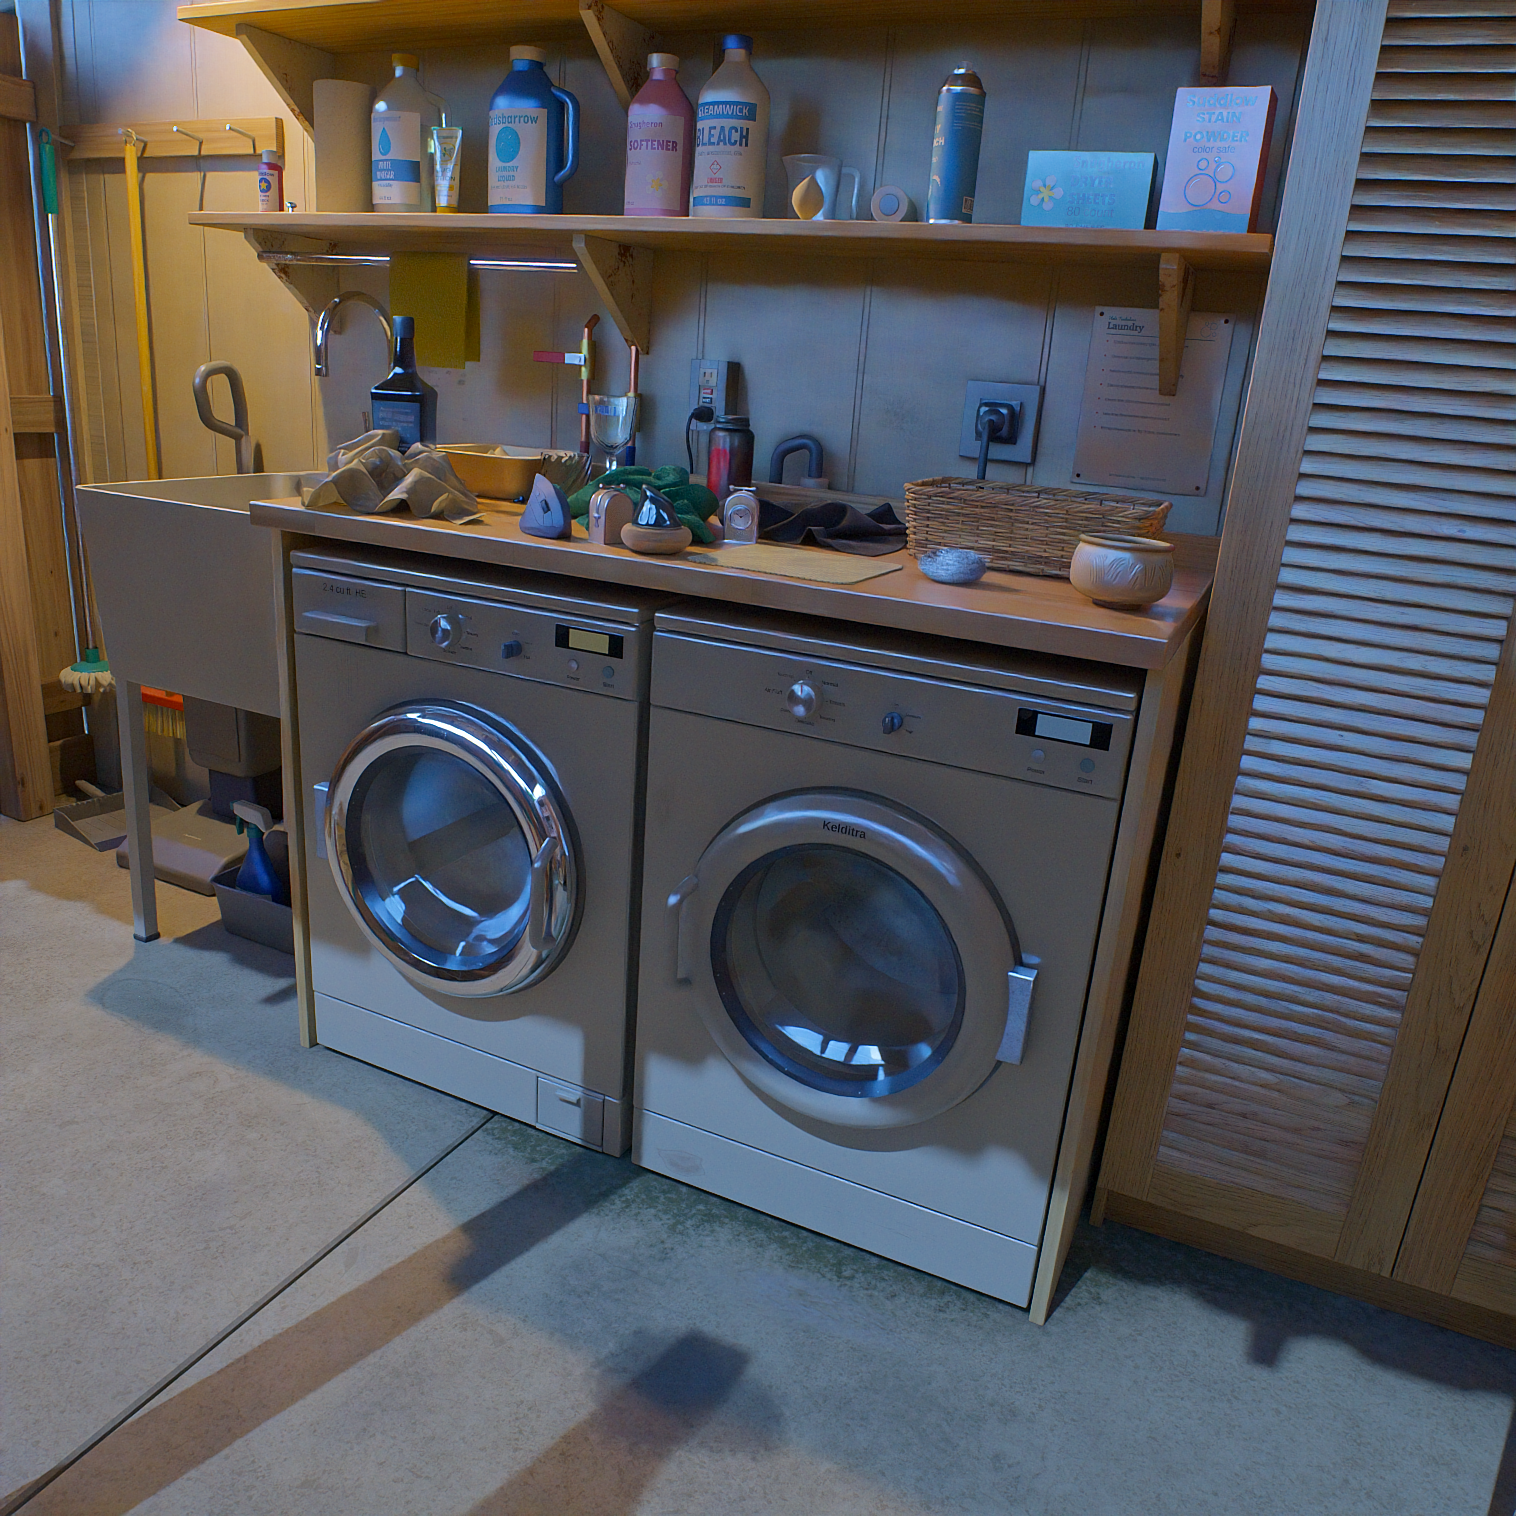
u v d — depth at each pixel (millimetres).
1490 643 1318
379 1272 1537
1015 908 1399
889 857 1401
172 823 2688
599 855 1640
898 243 1694
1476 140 1202
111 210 2596
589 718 1588
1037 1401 1415
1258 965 1516
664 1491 1265
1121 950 1442
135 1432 1277
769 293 2013
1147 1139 1636
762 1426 1354
